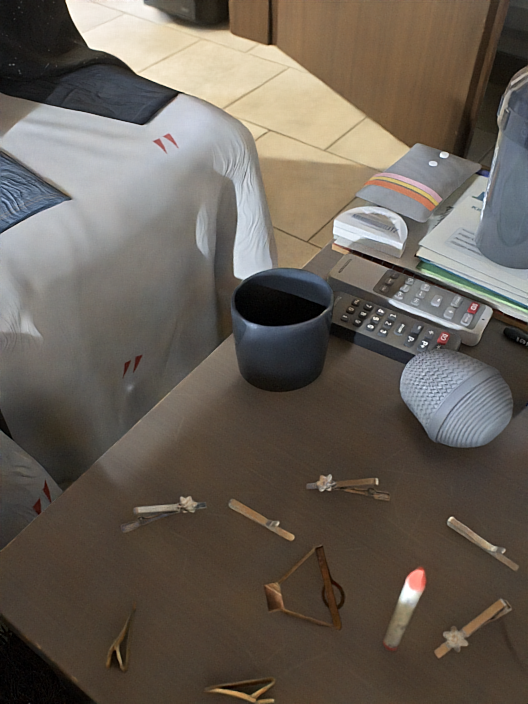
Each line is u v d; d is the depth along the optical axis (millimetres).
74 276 689
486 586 460
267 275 567
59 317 694
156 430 548
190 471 521
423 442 542
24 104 830
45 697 805
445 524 492
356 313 617
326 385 582
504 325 635
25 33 841
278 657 427
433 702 410
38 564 469
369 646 432
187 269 866
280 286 580
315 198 1557
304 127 1781
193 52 2092
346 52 1791
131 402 904
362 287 642
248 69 2015
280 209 1526
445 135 1565
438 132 1582
